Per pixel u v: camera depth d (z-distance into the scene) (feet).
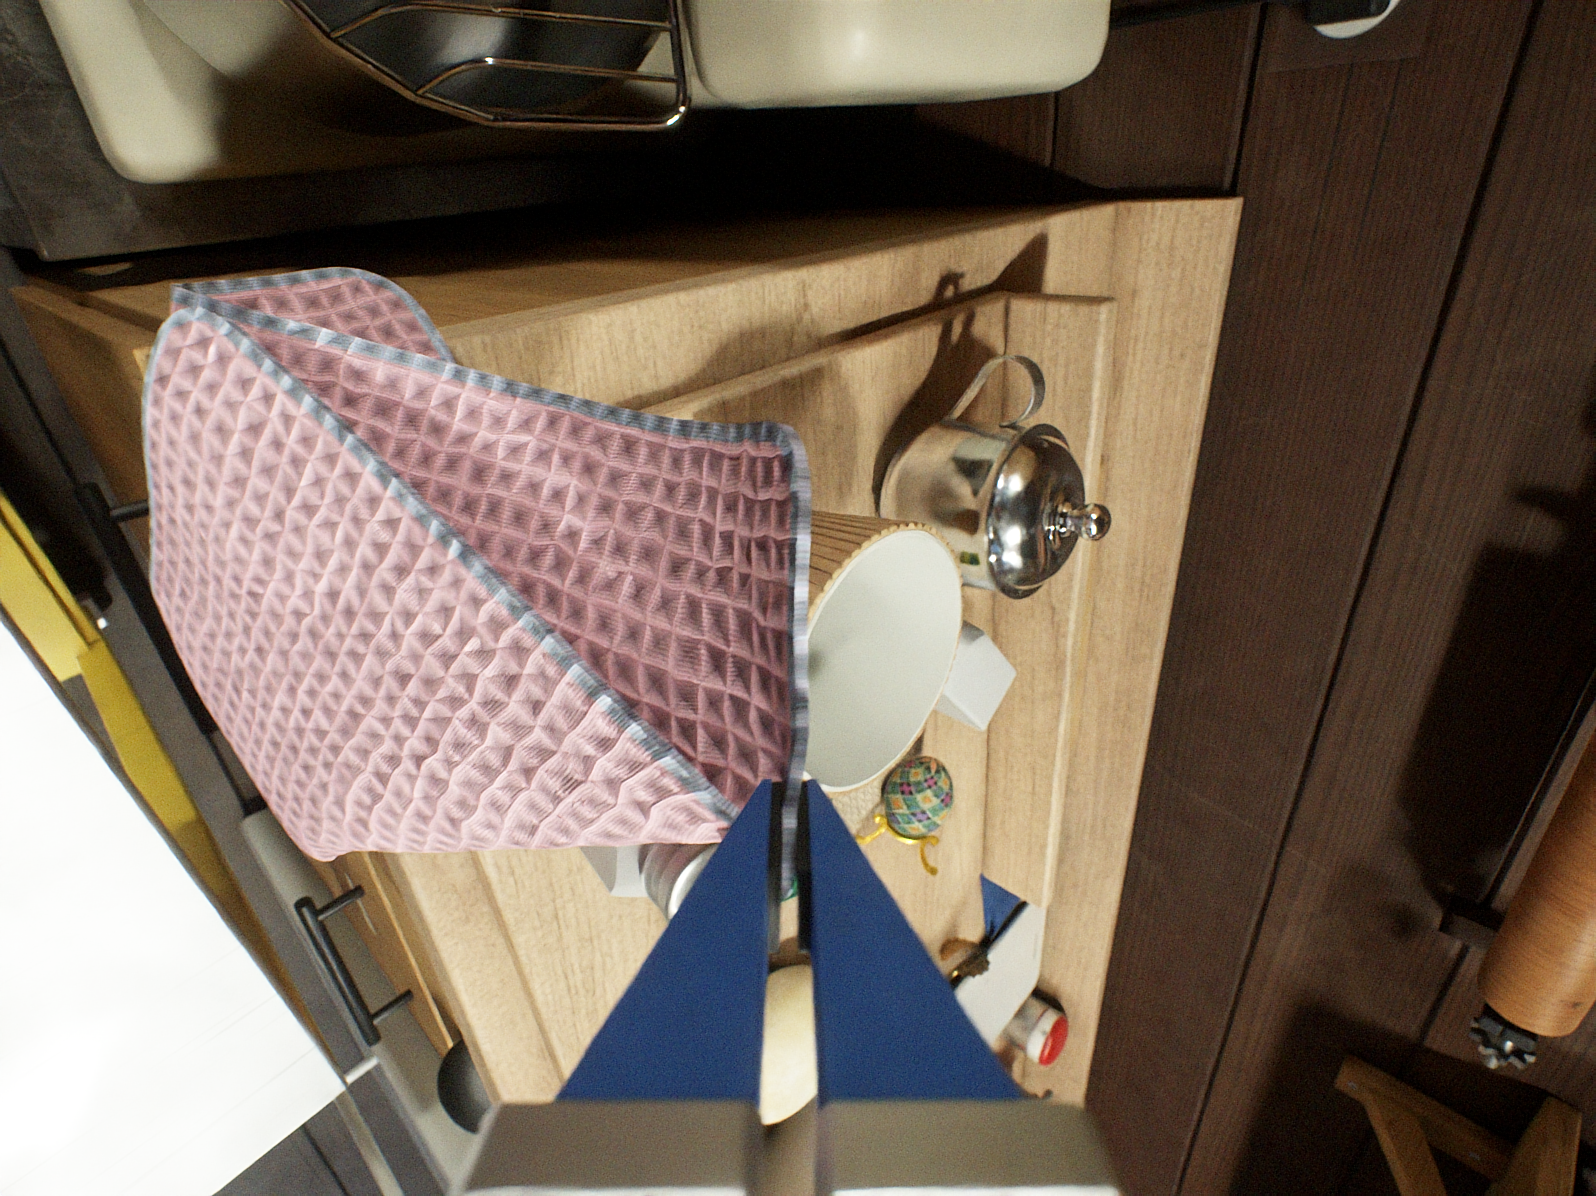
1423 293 1.636
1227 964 2.641
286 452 0.668
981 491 1.243
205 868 1.643
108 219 1.763
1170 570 2.179
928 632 1.070
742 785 0.531
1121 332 2.021
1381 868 2.159
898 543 1.001
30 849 0.908
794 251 1.503
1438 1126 2.259
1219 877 2.530
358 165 1.903
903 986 0.306
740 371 1.211
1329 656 2.040
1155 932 2.804
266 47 1.305
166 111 1.612
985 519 1.232
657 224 2.462
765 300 1.206
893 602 1.092
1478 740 1.881
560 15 1.200
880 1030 0.283
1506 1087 2.155
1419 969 2.195
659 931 1.360
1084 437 1.574
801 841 0.423
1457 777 1.943
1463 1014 2.159
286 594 0.716
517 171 2.362
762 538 0.500
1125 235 1.926
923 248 1.440
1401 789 2.044
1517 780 1.857
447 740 0.629
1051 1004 3.252
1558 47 1.385
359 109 1.451
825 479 1.335
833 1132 0.231
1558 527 1.632
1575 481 1.587
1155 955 2.846
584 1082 0.260
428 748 0.644
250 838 3.410
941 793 1.656
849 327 1.358
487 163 2.296
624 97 1.972
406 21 1.792
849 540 0.855
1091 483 1.623
